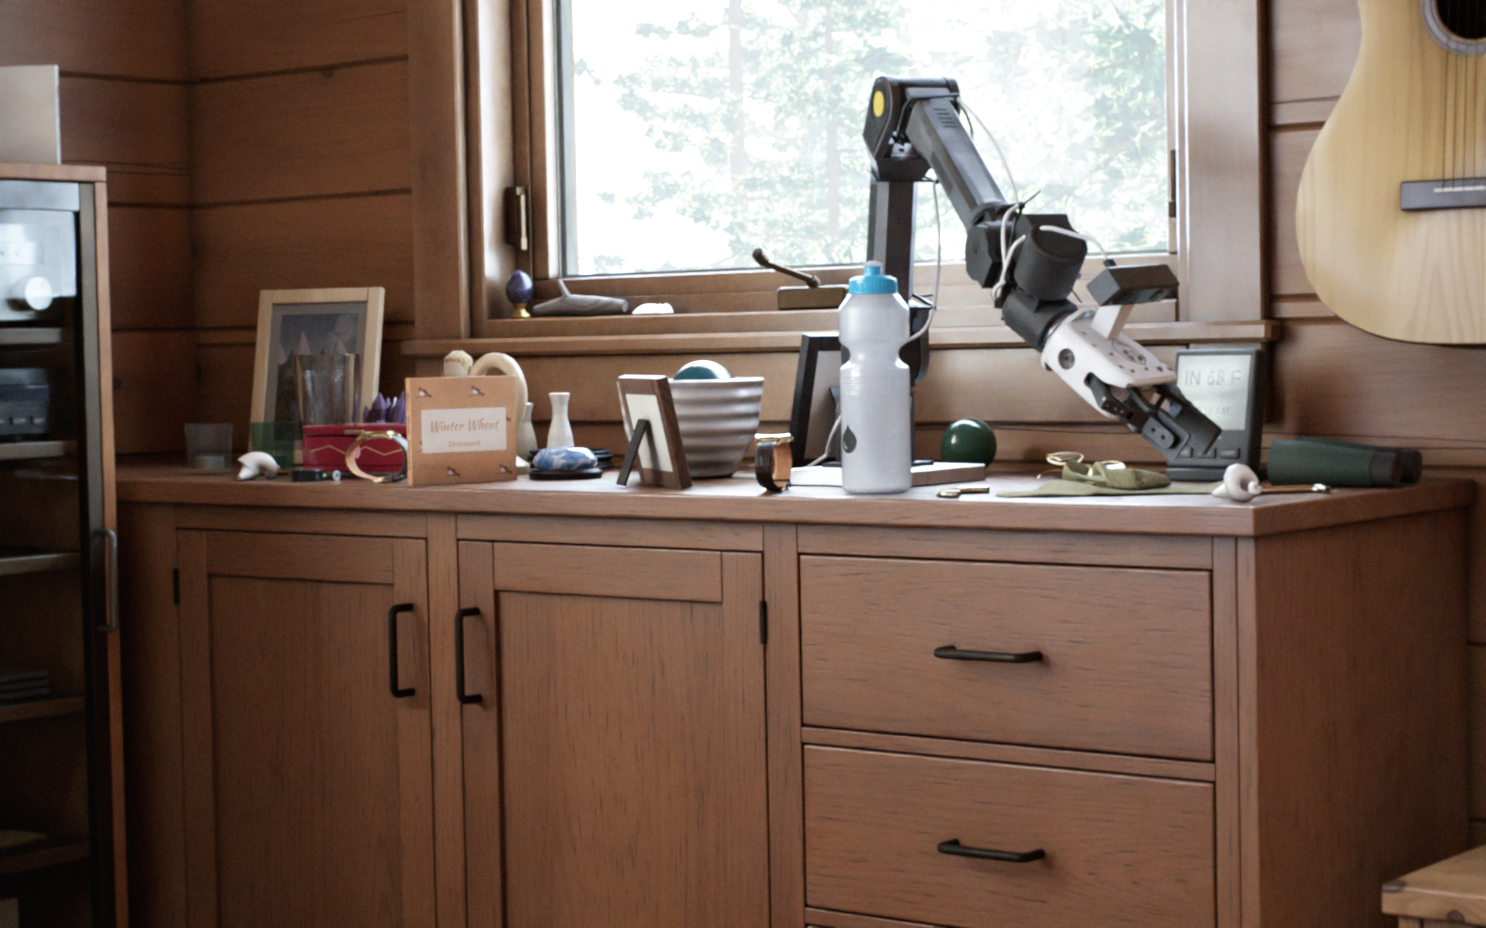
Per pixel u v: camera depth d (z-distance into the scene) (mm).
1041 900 2651
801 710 2827
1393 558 2718
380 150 3860
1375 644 2687
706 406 3144
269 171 4007
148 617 3478
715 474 3186
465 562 3120
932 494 2774
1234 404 2891
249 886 3392
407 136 3825
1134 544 2568
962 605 2693
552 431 3362
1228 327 2993
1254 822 2501
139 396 4046
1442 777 2815
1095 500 2617
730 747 2887
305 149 3957
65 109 3935
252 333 4048
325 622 3283
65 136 3935
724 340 3439
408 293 3838
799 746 2829
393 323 3865
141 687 3493
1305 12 2957
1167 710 2553
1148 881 2575
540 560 3047
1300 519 2536
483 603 3105
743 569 2865
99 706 3384
